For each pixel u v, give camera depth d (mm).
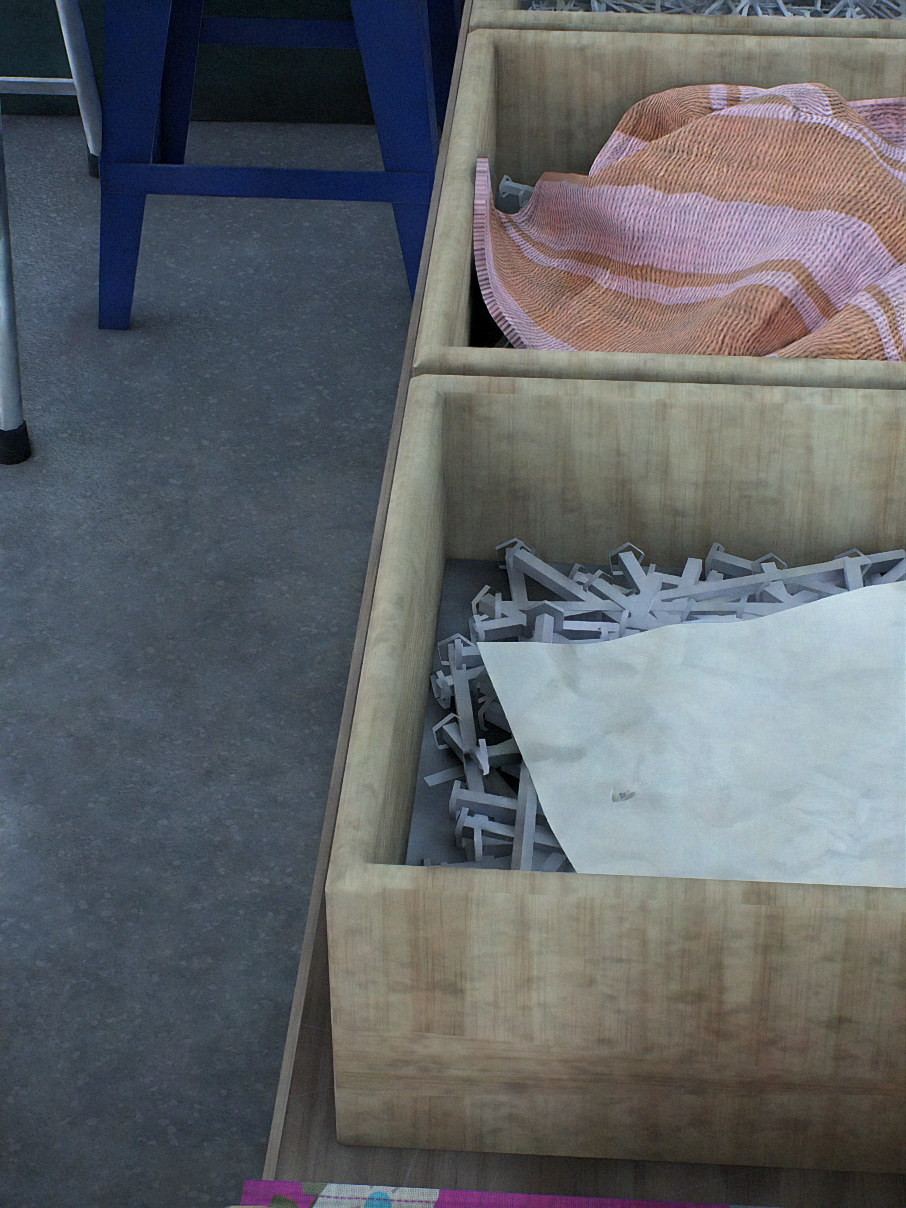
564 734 897
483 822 873
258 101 3042
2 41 3024
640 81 1182
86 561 2430
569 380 969
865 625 944
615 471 980
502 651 921
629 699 912
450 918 775
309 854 2133
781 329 1034
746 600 956
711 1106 810
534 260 1131
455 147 1103
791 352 1000
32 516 2483
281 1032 1987
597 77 1182
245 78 3028
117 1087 1948
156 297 2773
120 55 2583
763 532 990
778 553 995
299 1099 845
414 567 890
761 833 861
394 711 834
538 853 866
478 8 1199
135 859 2130
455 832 870
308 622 2359
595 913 770
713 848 856
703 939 773
